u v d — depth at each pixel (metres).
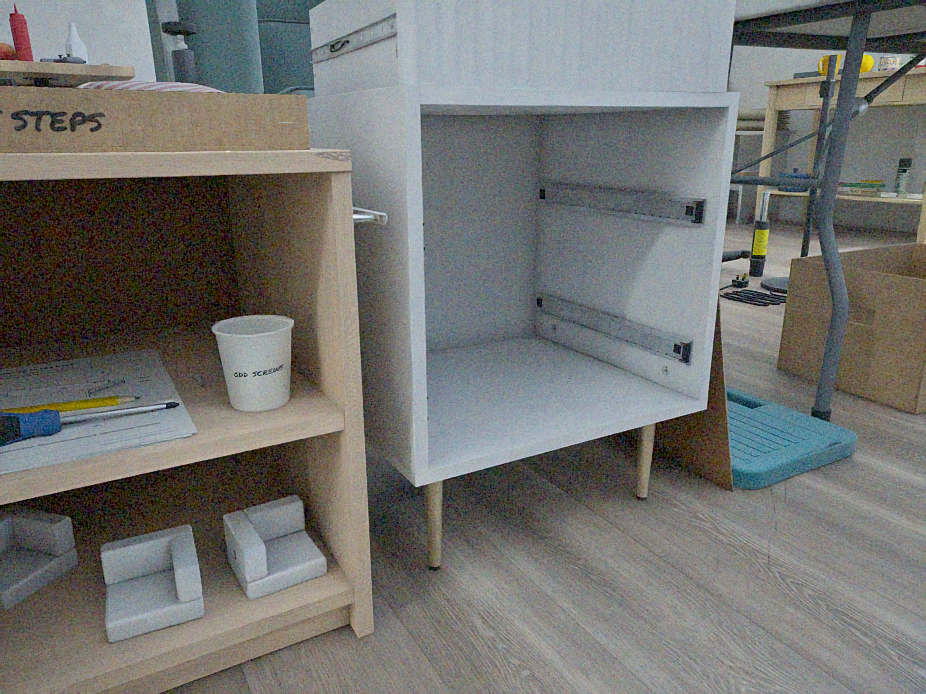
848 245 3.218
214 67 1.398
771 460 1.071
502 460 0.803
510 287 1.213
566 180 1.120
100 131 0.532
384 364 0.779
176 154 0.543
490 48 0.684
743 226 3.896
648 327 1.000
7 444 0.609
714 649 0.730
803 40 1.580
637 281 1.014
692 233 0.913
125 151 0.543
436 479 0.764
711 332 0.923
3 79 1.316
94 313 0.939
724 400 0.985
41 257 0.895
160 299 0.975
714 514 0.983
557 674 0.697
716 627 0.762
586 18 0.724
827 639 0.745
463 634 0.753
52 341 0.924
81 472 0.577
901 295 1.314
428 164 1.080
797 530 0.944
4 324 0.894
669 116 0.918
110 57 3.267
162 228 0.954
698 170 0.890
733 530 0.944
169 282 0.975
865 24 1.135
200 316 1.007
